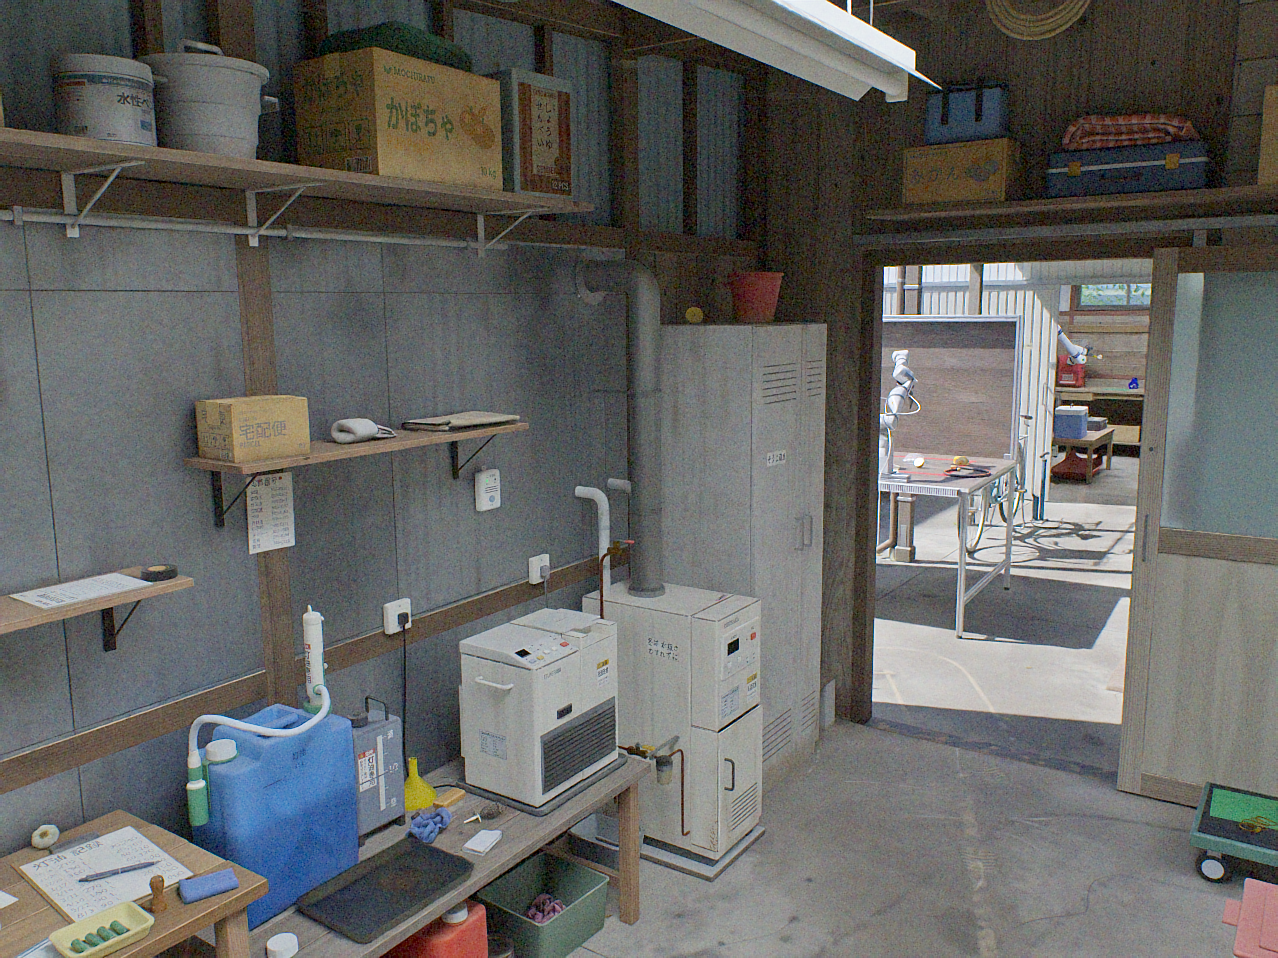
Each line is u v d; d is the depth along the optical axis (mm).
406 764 2937
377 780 2621
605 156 3690
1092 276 9177
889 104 4132
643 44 3490
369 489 2766
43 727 2102
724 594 3519
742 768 3429
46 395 2054
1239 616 3612
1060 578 6959
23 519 2036
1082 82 3722
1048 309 9373
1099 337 12780
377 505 2794
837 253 4336
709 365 3639
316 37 2573
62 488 2094
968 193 3720
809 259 4411
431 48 2506
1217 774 3721
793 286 4470
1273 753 3611
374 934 2213
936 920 3114
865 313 4298
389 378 2793
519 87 2746
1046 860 3443
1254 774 3653
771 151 4442
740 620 3352
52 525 2084
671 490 3803
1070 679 5093
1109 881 3314
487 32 3156
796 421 3835
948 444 6794
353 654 2764
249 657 2496
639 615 3392
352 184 2305
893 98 1995
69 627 2129
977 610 6254
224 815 2210
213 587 2399
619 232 3612
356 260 2668
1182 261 3553
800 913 3157
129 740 2256
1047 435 9525
